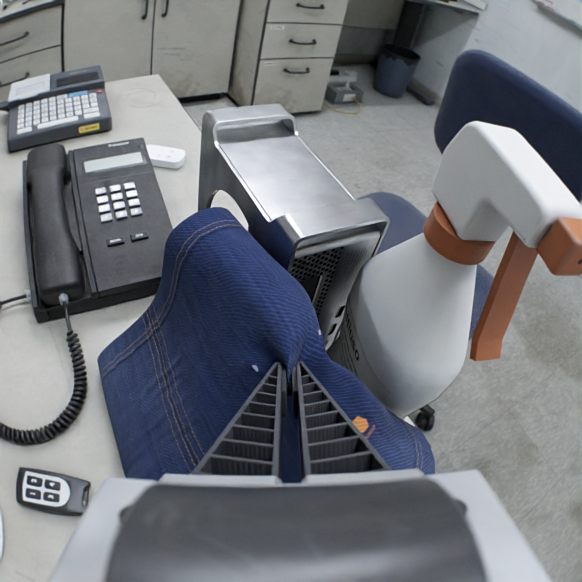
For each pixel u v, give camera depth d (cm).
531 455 118.3
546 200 13.3
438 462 112.9
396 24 262.7
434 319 20.7
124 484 7.5
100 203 41.2
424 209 188.2
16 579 21.0
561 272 13.2
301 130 212.6
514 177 14.4
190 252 23.9
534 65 201.5
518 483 111.5
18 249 40.9
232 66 206.9
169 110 63.7
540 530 101.7
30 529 24.6
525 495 109.1
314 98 216.5
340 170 194.9
